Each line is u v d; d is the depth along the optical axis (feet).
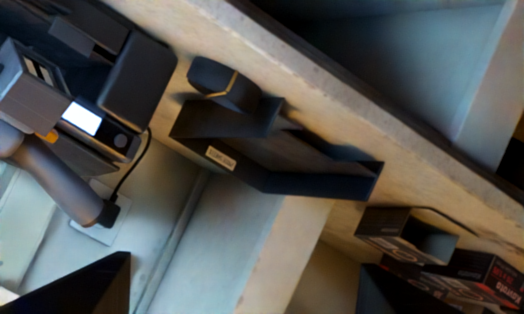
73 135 5.393
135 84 5.411
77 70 5.638
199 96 6.008
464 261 6.400
